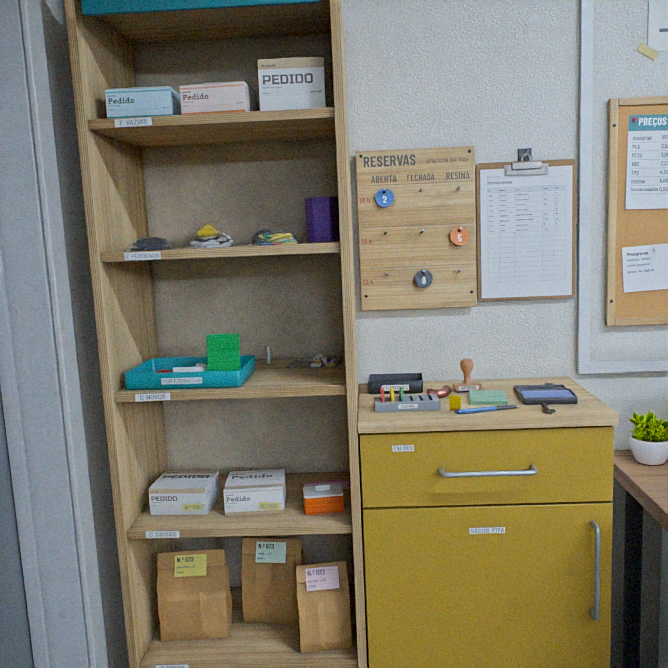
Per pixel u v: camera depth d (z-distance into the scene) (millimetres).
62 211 1400
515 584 1425
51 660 1440
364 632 1450
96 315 1367
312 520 1456
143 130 1365
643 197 1611
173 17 1415
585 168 1605
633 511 1631
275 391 1388
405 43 1592
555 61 1587
